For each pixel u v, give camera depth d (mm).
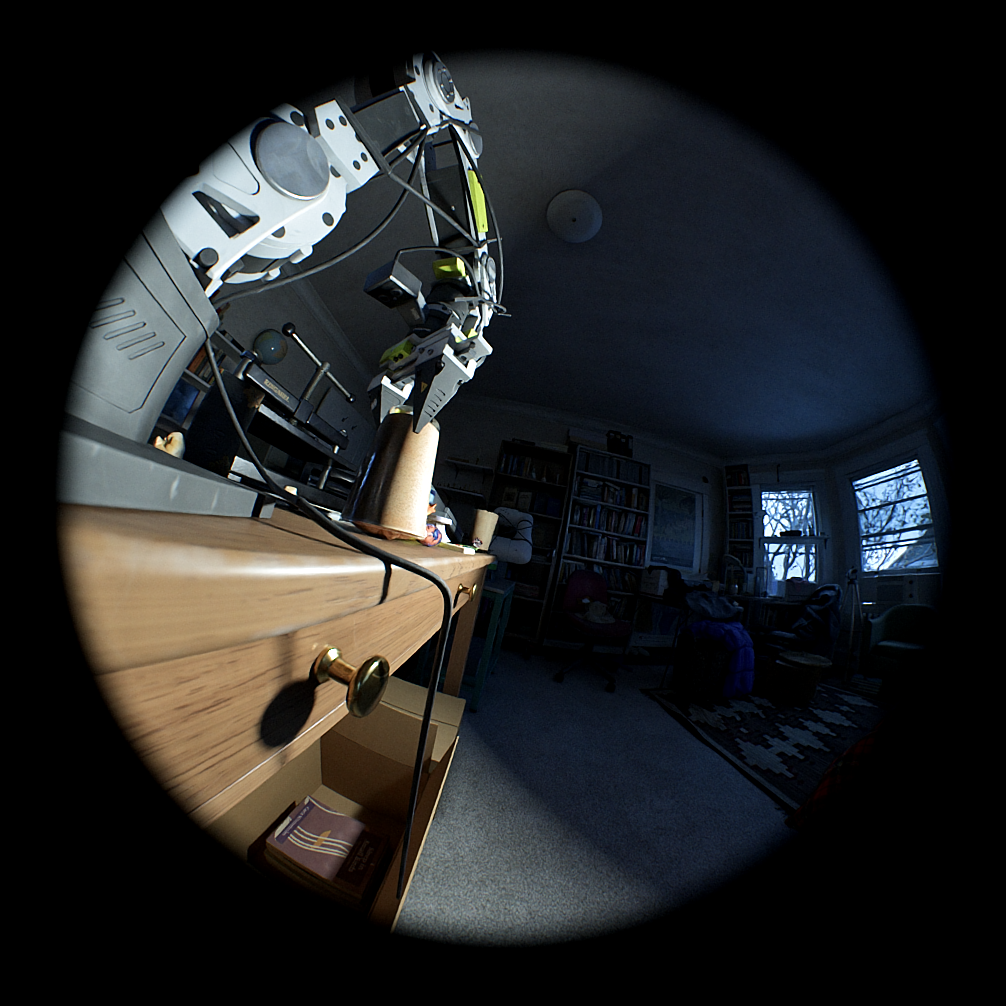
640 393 2122
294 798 167
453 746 302
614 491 2332
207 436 146
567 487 2341
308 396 415
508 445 2561
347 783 271
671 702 952
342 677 78
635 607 1938
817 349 744
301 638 70
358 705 68
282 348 1244
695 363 1521
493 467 2739
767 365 1153
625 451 2438
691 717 784
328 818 151
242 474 228
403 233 987
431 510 361
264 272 63
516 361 2165
